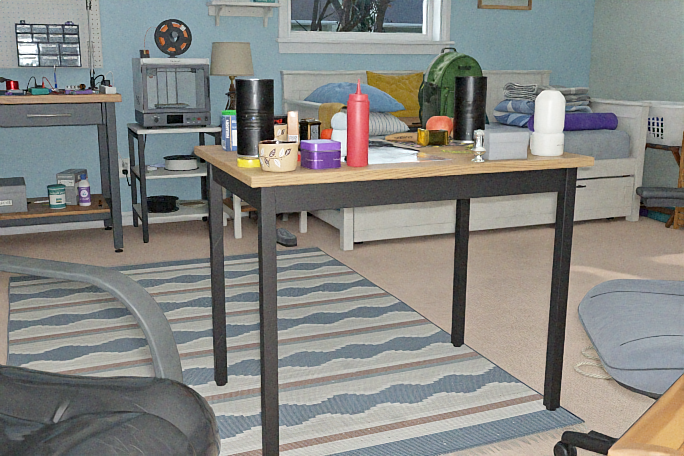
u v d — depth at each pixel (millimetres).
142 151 3995
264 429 1820
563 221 2036
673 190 1803
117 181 3821
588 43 5583
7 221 3764
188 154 4594
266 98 1911
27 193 4282
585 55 5594
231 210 4282
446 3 5046
